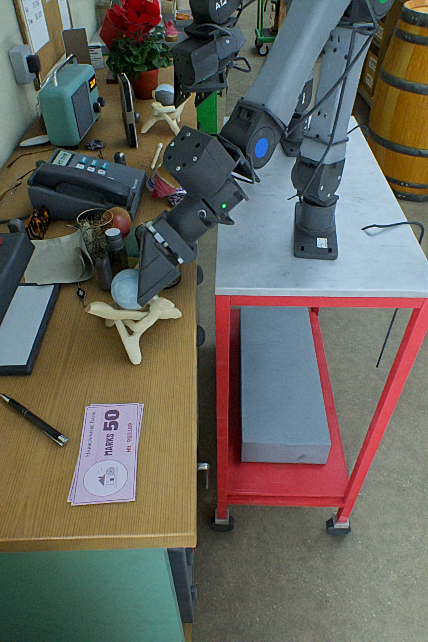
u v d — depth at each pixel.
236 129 0.621
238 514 1.441
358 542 1.374
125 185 0.977
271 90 0.597
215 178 0.585
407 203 2.825
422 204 2.814
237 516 1.436
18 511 0.532
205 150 0.555
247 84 4.573
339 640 1.196
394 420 1.684
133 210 0.983
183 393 0.652
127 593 0.664
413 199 2.830
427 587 1.283
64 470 0.569
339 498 1.264
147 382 0.668
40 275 0.849
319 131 0.733
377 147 2.781
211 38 0.840
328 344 1.968
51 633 0.792
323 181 0.764
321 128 0.728
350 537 1.385
